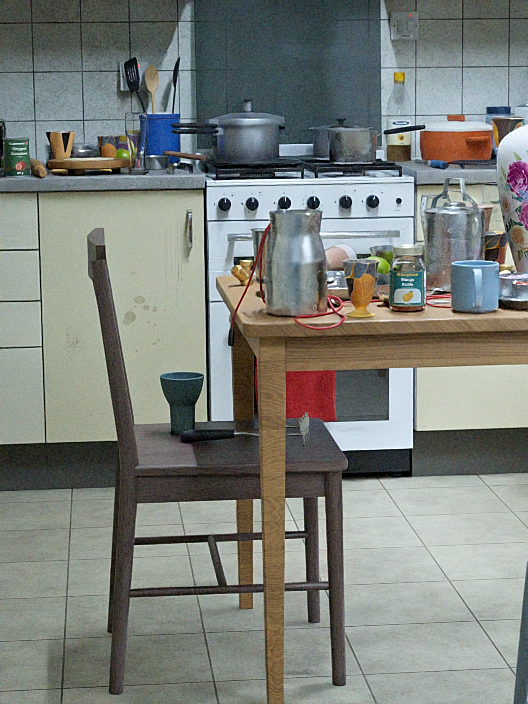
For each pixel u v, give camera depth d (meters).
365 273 3.111
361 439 4.967
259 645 3.600
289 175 5.120
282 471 3.144
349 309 3.229
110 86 5.312
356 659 3.508
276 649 3.203
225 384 4.901
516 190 3.450
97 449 4.962
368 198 4.836
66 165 4.802
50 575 4.119
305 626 3.719
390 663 3.482
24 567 4.188
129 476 3.254
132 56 5.304
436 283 3.458
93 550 4.329
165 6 5.290
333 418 4.875
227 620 3.766
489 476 5.062
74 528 4.540
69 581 4.068
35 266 4.800
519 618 3.756
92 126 5.326
